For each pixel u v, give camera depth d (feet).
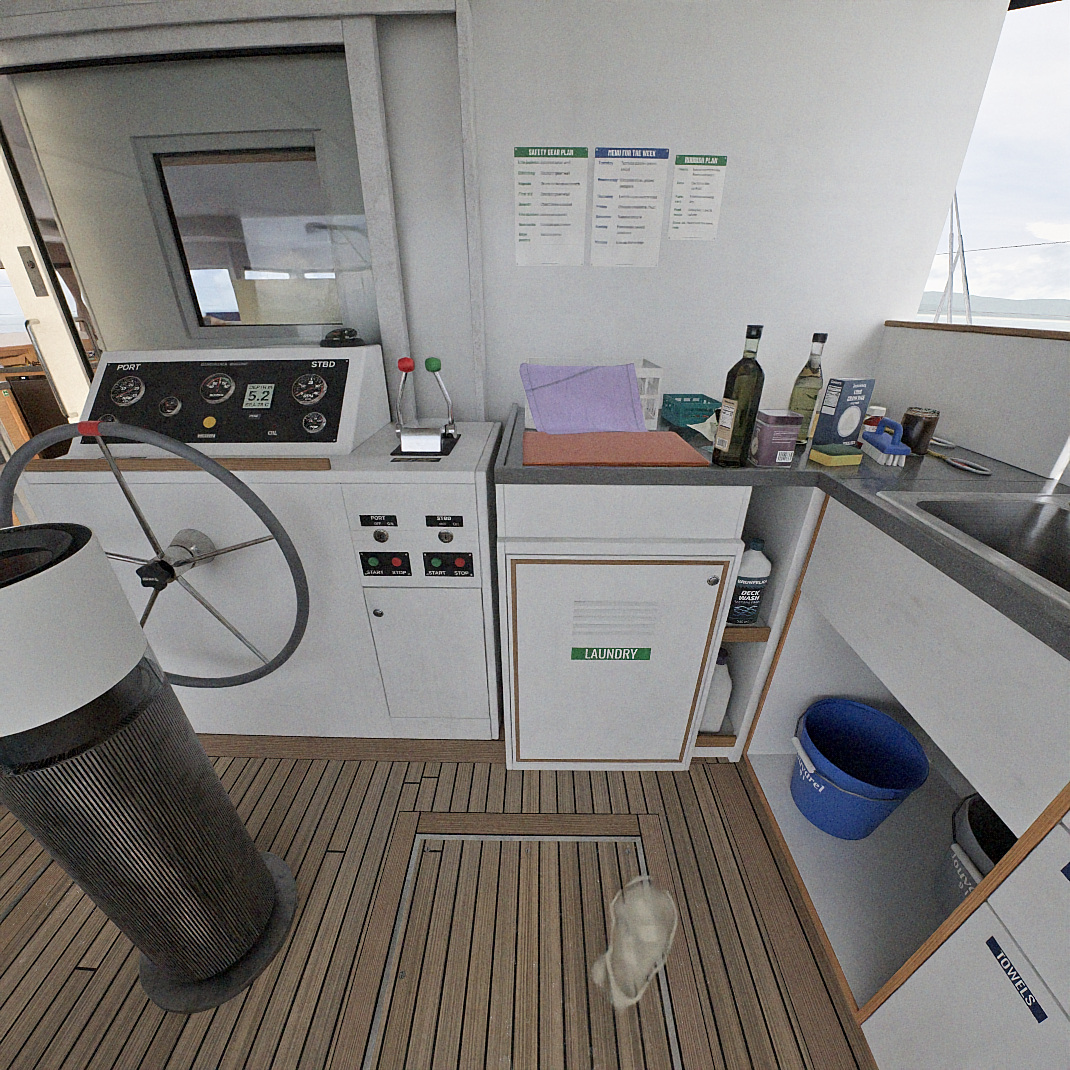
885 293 4.643
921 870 3.359
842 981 2.805
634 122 4.028
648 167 4.179
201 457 2.887
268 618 4.065
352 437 3.848
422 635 4.137
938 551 2.158
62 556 1.965
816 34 3.715
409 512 3.568
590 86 3.912
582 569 3.386
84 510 3.578
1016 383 3.398
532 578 3.426
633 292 4.679
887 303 4.687
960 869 2.929
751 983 2.998
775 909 3.391
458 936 3.248
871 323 4.780
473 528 3.629
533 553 3.327
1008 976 1.771
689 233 4.422
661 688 3.941
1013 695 1.820
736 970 3.064
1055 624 1.631
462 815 4.059
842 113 3.965
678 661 3.797
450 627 4.092
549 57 3.822
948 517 2.828
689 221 4.376
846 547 2.899
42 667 1.775
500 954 3.155
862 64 3.799
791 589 3.565
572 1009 2.890
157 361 4.073
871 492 2.894
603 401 4.174
